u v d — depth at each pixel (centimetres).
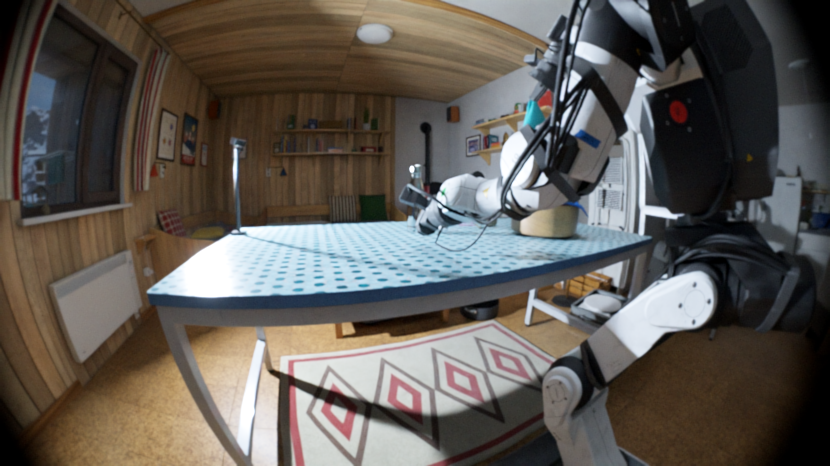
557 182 29.0
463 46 231.5
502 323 183.6
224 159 336.8
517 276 57.5
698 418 36.2
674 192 23.1
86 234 69.6
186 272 46.6
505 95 300.4
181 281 41.0
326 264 61.0
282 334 162.4
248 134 344.6
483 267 59.2
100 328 65.7
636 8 11.4
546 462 47.9
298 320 44.2
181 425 59.4
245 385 103.9
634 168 178.1
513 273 56.9
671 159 22.3
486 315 189.4
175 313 35.7
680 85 16.6
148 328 122.1
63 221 47.9
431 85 356.3
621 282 196.2
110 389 50.1
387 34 203.6
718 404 33.6
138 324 118.8
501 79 301.9
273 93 345.4
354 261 64.2
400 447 78.9
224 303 38.5
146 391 66.5
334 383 118.6
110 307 81.6
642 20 11.9
